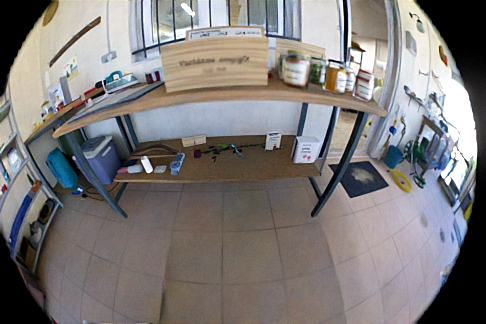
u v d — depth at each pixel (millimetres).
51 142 878
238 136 1149
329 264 621
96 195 890
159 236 812
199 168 870
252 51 314
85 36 454
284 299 514
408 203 767
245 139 1111
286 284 580
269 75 474
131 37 637
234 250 762
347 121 2246
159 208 985
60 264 386
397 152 1157
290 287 563
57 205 748
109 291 439
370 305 302
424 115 812
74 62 563
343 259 620
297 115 1078
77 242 620
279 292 550
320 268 615
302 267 643
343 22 552
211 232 855
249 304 512
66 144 933
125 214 884
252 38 291
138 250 714
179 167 860
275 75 593
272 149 991
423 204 666
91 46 545
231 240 813
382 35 1713
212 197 1071
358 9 1199
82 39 458
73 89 726
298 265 656
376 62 2767
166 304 482
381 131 1150
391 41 526
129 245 729
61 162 762
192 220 920
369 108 335
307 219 887
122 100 361
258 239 811
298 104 1019
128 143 1134
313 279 573
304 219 890
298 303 481
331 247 703
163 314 429
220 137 1145
